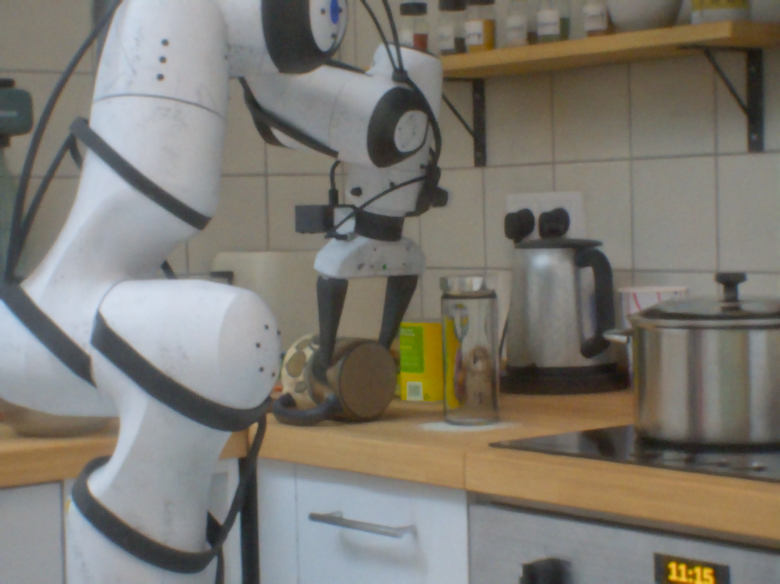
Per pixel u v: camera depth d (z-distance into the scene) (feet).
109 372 4.617
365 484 6.509
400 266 6.872
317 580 6.766
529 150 8.604
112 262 4.783
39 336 4.696
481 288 6.629
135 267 4.872
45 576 6.510
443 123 9.081
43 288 4.736
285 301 8.771
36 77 8.600
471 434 6.440
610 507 5.461
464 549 6.101
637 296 7.598
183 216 4.770
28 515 6.463
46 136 8.638
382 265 6.794
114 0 5.008
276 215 9.464
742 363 5.788
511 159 8.704
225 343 4.517
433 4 9.096
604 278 7.553
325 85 6.393
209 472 4.745
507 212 8.697
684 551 5.326
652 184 8.002
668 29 7.178
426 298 9.251
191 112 4.780
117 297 4.673
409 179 6.659
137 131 4.735
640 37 7.296
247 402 4.605
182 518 4.688
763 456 5.608
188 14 4.842
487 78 8.810
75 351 4.644
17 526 6.438
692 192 7.823
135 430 4.591
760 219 7.541
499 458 5.843
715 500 5.136
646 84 8.001
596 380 7.706
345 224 6.879
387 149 6.350
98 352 4.623
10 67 8.517
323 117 6.367
